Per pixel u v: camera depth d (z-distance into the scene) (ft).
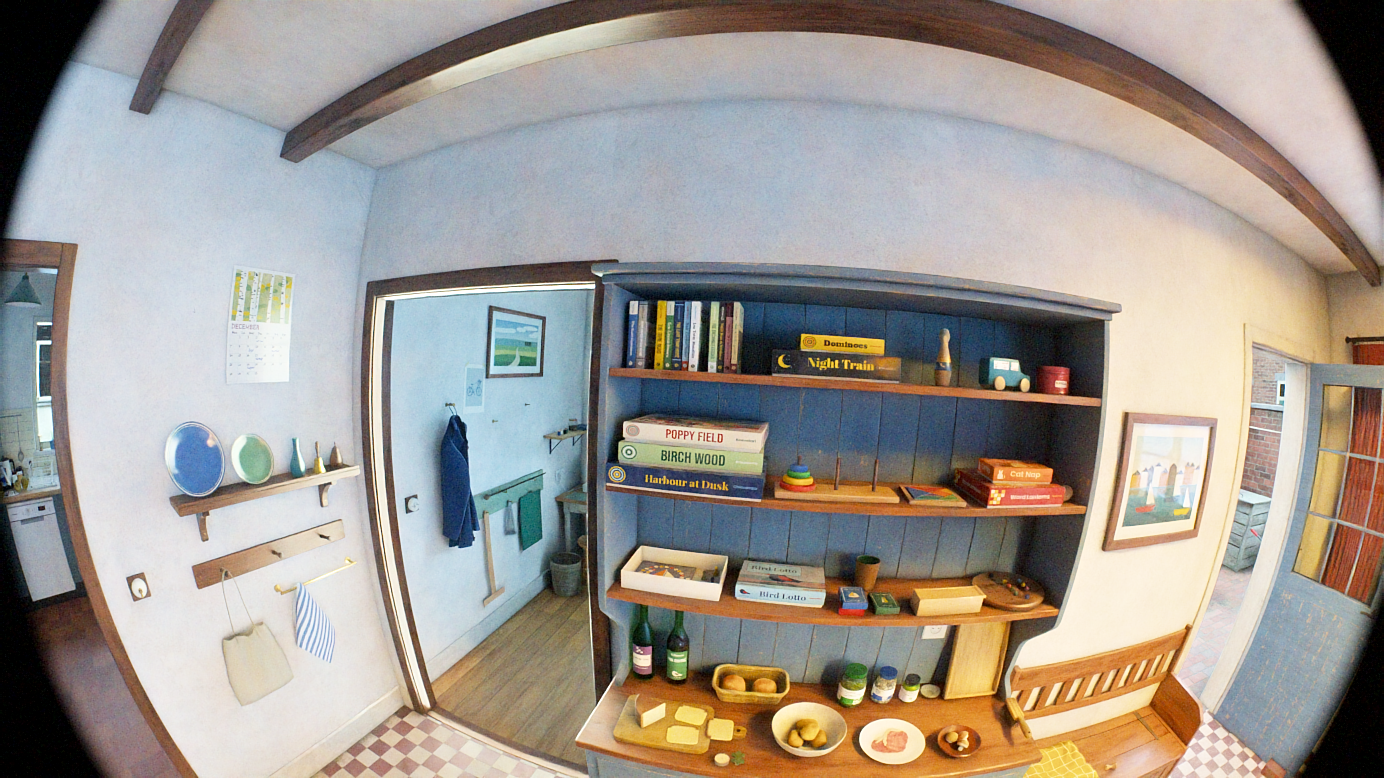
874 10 2.053
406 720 5.042
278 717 2.880
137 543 1.608
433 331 6.905
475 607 8.033
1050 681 3.435
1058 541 3.059
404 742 4.527
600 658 4.495
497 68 2.816
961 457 3.702
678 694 3.868
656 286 3.470
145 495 1.839
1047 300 2.699
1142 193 3.079
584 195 4.344
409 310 6.263
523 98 3.846
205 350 2.747
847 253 3.880
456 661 7.091
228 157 2.508
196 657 1.982
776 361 3.267
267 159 3.089
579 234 4.368
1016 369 3.055
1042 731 3.496
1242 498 7.206
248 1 1.099
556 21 2.447
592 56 3.227
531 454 10.507
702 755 2.996
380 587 5.216
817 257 3.935
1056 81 2.423
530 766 4.866
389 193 4.934
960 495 3.329
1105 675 3.254
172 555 2.074
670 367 3.599
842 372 3.170
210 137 2.148
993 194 3.545
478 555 8.297
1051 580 3.026
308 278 4.200
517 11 2.469
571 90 3.788
